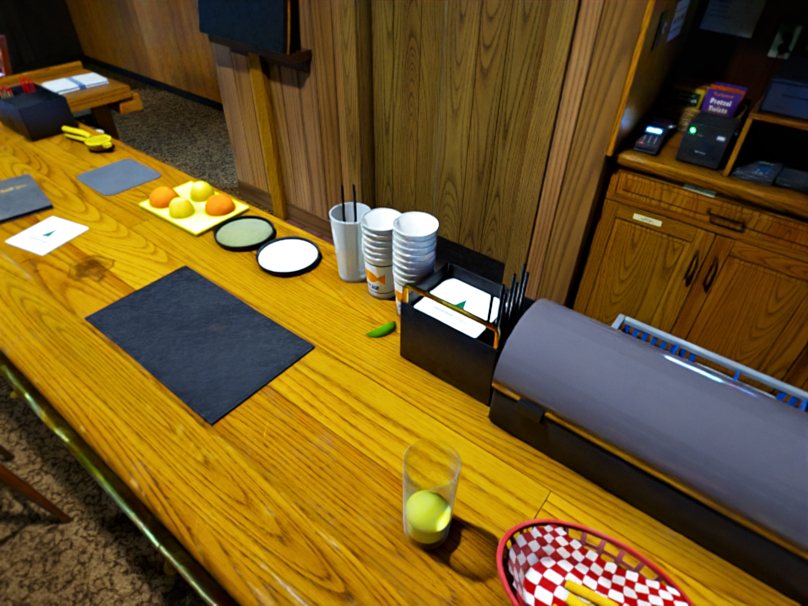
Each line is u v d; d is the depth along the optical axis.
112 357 0.869
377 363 0.904
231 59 2.927
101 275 1.085
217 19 2.573
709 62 2.073
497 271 2.574
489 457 0.761
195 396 0.835
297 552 0.642
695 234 1.905
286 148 3.021
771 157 1.824
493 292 0.888
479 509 0.698
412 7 2.164
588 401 0.772
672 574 0.636
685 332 2.126
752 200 1.707
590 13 1.679
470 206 2.475
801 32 1.855
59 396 0.839
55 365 0.893
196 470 0.732
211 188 1.323
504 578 0.574
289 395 0.845
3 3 5.156
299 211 3.245
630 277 2.158
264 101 2.859
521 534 0.615
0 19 5.189
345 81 2.450
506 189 2.300
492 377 0.791
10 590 1.601
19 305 1.001
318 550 0.634
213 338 0.939
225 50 2.917
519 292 0.825
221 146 4.226
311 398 0.841
